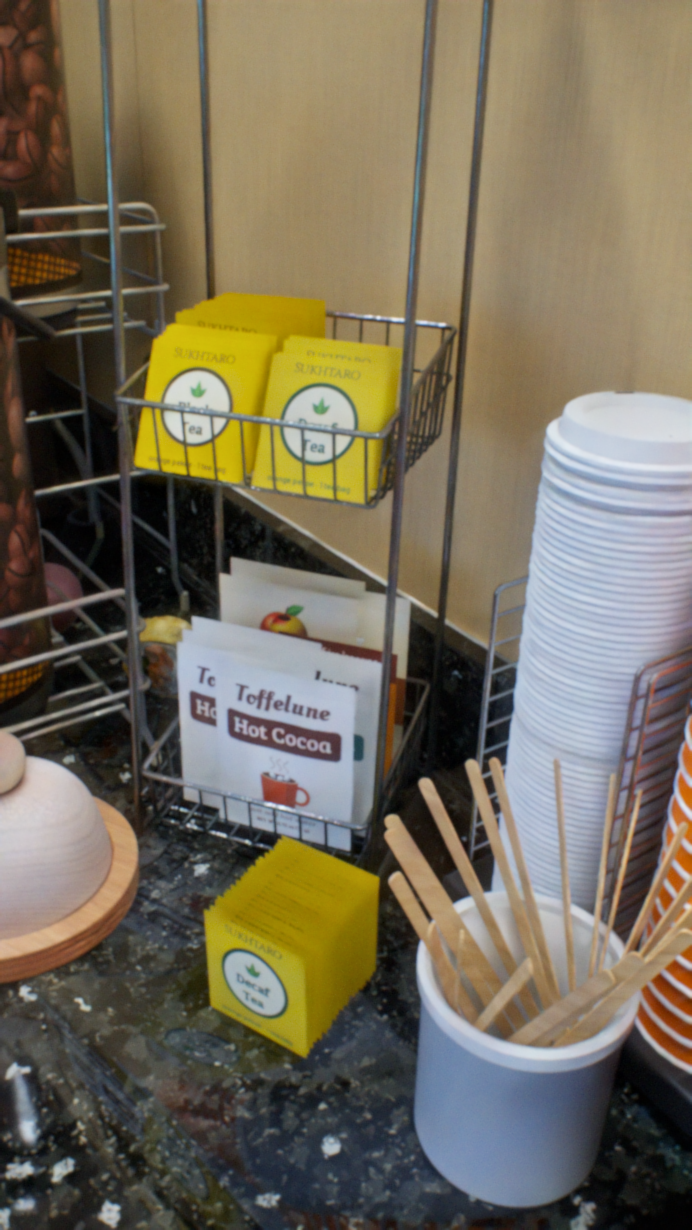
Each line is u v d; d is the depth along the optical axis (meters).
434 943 0.412
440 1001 0.452
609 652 0.487
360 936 0.566
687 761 0.465
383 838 0.702
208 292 0.652
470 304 0.655
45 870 0.594
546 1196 0.479
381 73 0.669
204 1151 0.502
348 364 0.543
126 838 0.667
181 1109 0.522
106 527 1.130
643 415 0.488
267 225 0.818
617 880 0.517
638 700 0.497
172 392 0.571
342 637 0.686
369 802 0.666
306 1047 0.544
